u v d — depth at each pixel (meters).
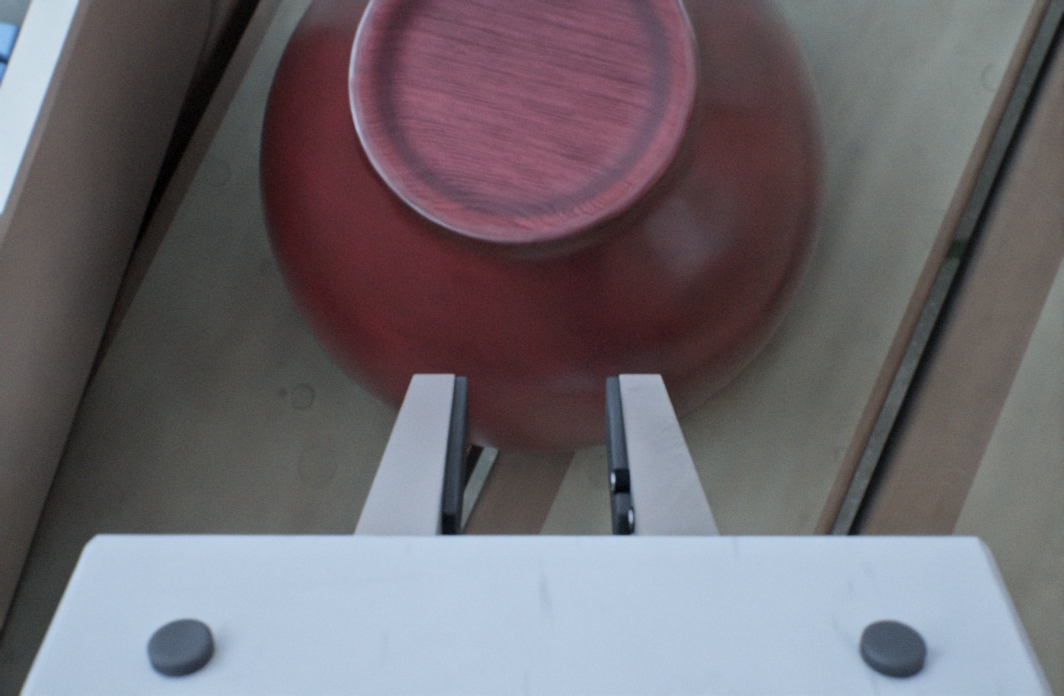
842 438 0.297
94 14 0.252
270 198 0.274
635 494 0.165
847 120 0.310
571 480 0.300
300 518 0.303
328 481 0.304
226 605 0.121
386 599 0.122
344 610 0.120
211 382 0.310
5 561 0.289
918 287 0.302
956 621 0.119
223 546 0.128
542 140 0.238
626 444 0.178
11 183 0.226
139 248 0.317
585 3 0.241
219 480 0.306
